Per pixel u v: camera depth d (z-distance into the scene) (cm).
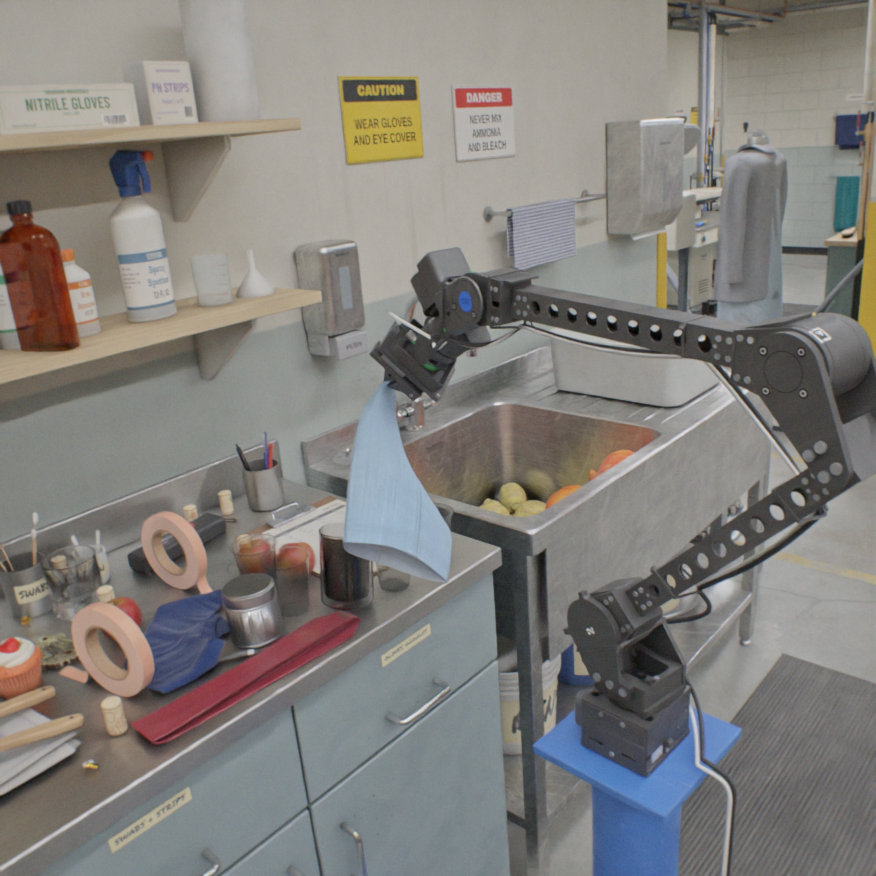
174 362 157.0
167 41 144.4
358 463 112.9
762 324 67.2
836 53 878.9
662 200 263.3
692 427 191.1
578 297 85.8
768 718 226.7
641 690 89.0
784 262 925.7
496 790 157.8
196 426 163.1
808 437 64.4
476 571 138.0
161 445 157.9
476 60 205.6
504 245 227.0
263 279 152.3
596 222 260.3
